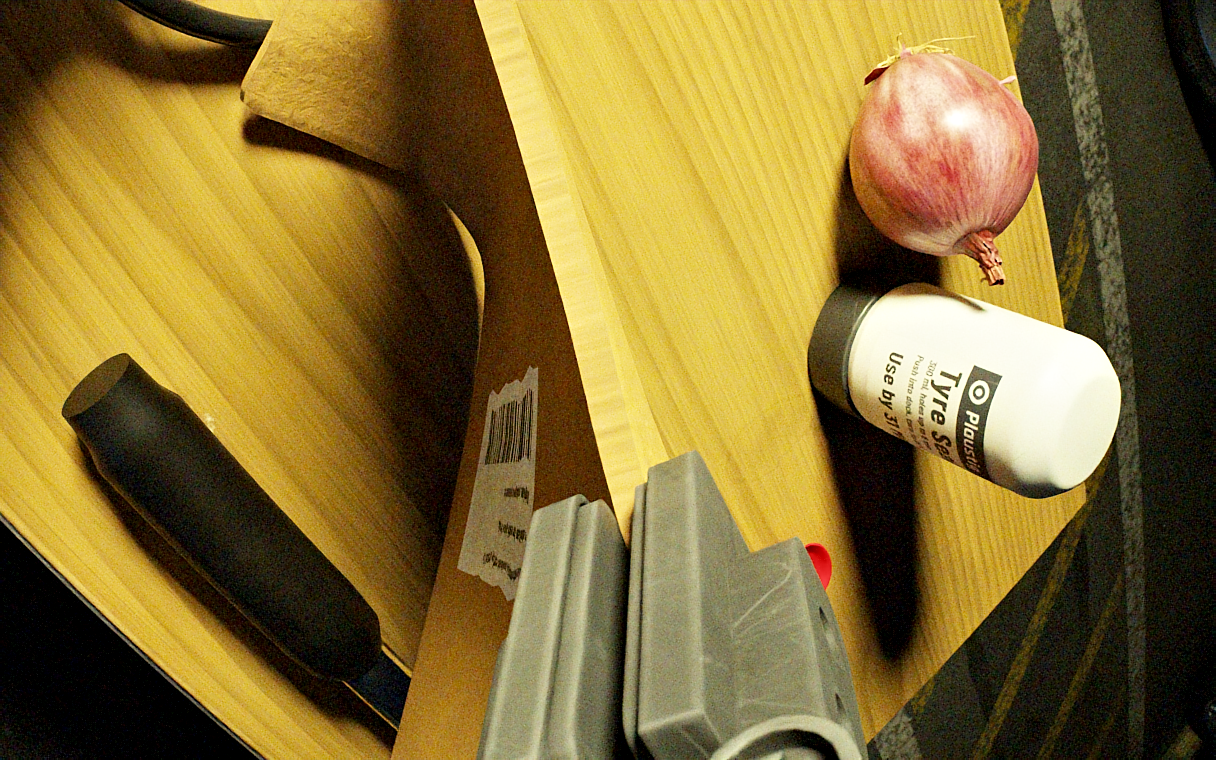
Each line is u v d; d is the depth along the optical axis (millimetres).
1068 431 343
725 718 73
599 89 338
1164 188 2069
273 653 335
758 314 412
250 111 276
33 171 247
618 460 108
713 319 399
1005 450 351
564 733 75
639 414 115
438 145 299
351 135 290
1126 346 2166
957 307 389
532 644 85
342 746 364
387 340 324
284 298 300
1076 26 1705
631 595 87
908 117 356
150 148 263
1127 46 1825
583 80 333
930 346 382
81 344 269
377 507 341
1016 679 2391
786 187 399
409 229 316
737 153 380
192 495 268
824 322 426
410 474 345
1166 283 2204
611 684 86
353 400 324
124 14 247
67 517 281
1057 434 341
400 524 349
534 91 112
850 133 409
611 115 344
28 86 239
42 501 275
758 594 89
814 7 378
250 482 289
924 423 385
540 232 207
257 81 264
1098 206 1918
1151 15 1849
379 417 331
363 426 329
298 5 259
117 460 256
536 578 94
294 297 302
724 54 362
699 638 75
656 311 382
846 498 483
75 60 244
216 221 281
